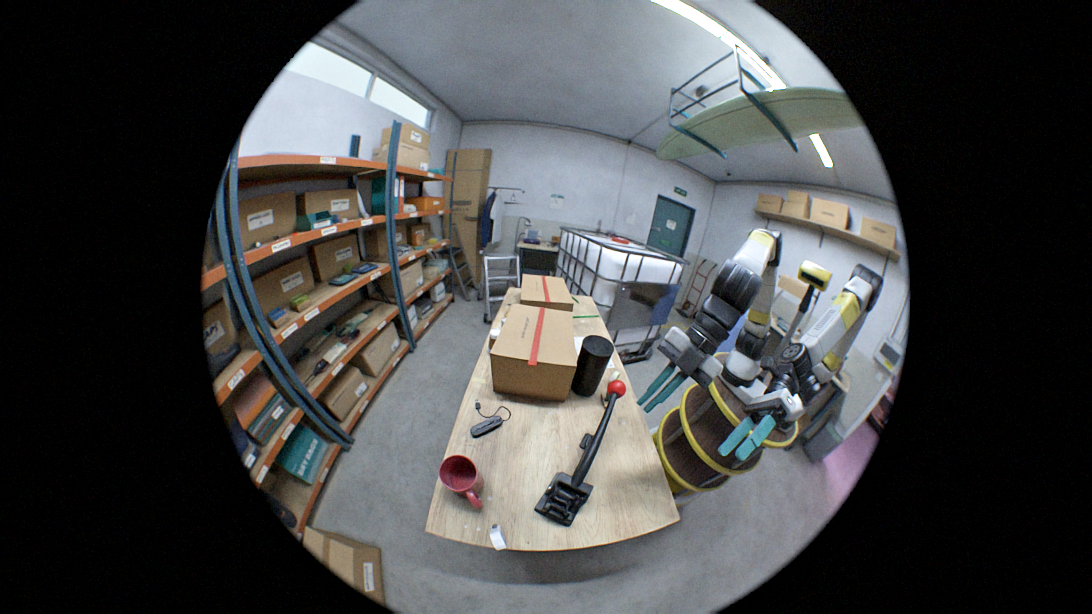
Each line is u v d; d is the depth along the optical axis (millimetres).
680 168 2585
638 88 1065
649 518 224
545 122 2258
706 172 2437
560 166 2631
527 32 537
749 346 459
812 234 923
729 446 200
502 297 2239
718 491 588
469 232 2651
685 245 3277
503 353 491
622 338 1659
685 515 513
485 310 2447
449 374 1410
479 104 1666
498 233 2747
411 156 1046
